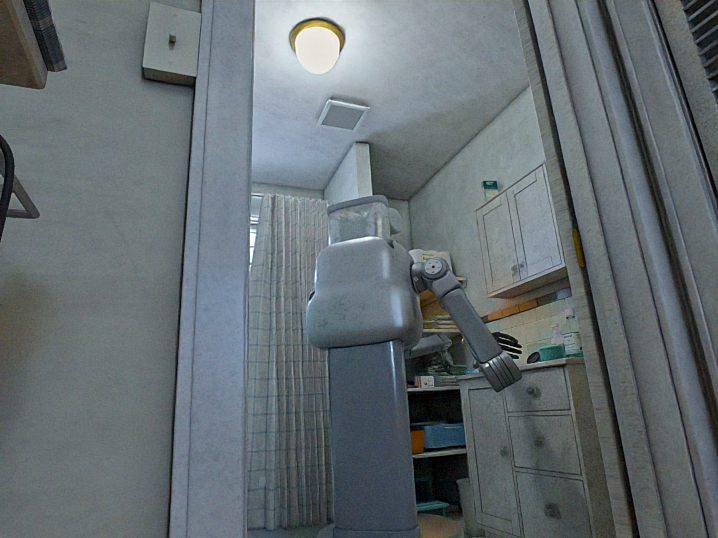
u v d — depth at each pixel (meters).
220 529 0.487
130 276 0.548
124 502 0.479
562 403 1.843
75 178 0.557
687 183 0.873
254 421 2.335
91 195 0.559
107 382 0.506
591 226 1.008
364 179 3.062
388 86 2.609
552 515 1.852
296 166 3.397
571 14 1.106
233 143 0.628
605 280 0.966
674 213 0.890
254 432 2.318
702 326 0.828
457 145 3.251
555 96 1.145
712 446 0.796
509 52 2.402
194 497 0.487
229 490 0.502
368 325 1.570
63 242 0.532
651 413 0.863
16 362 0.480
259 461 2.312
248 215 0.627
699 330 0.832
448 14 2.143
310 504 2.272
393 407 1.540
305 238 2.719
